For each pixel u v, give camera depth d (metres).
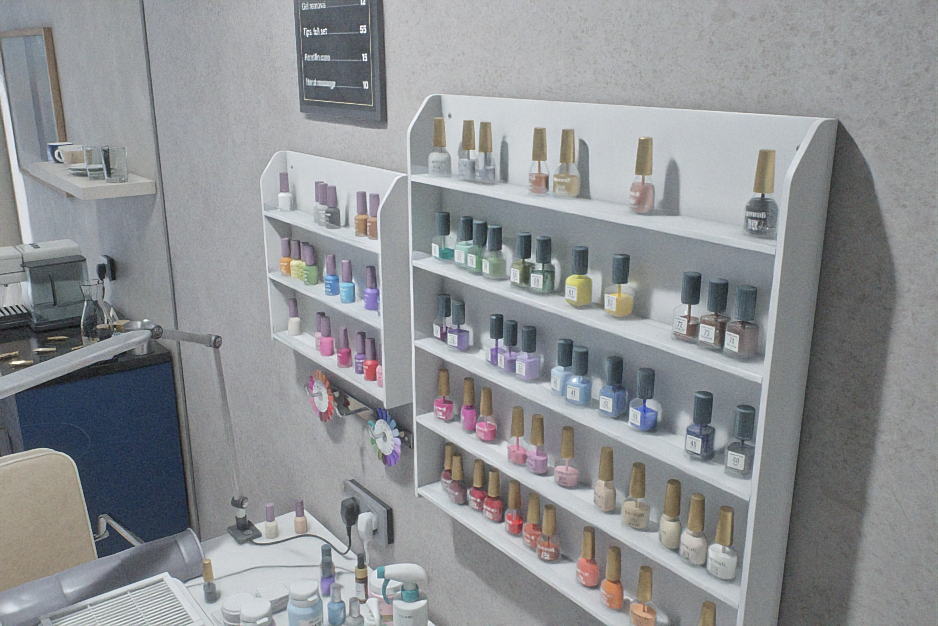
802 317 0.848
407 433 1.552
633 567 1.129
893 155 0.772
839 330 0.845
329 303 1.572
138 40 2.380
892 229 0.785
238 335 2.171
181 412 2.692
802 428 0.899
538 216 1.155
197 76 2.078
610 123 1.021
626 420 1.062
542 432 1.188
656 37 0.959
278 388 2.023
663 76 0.961
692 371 0.989
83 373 2.480
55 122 3.225
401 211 1.397
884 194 0.785
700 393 0.945
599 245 1.073
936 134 0.740
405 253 1.421
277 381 2.020
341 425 1.786
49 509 2.084
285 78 1.706
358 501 1.730
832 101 0.809
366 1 1.396
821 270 0.849
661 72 0.963
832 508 0.888
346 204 1.574
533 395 1.140
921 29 0.734
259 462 2.214
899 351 0.801
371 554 1.782
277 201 1.748
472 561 1.470
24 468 2.056
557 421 1.200
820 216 0.825
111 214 2.934
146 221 2.625
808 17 0.813
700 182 0.932
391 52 1.388
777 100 0.854
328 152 1.619
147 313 2.798
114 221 2.919
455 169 1.286
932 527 0.806
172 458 2.713
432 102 1.275
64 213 3.512
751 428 0.905
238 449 2.326
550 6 1.083
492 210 1.232
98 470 2.579
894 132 0.768
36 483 2.067
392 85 1.403
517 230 1.195
